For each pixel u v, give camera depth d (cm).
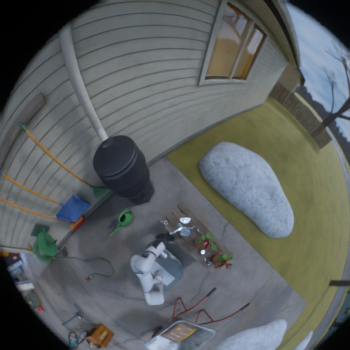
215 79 117.0
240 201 174.1
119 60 36.9
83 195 101.8
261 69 143.8
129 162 76.4
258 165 194.3
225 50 141.3
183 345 46.3
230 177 174.2
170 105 113.3
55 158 43.3
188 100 126.0
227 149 199.1
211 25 35.5
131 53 37.5
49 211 58.7
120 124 86.5
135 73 55.1
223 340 73.0
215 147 209.3
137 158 85.1
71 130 48.7
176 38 42.2
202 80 104.3
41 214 43.5
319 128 353.2
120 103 69.2
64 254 90.6
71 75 17.8
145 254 47.0
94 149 81.3
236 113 270.9
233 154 191.1
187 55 64.3
